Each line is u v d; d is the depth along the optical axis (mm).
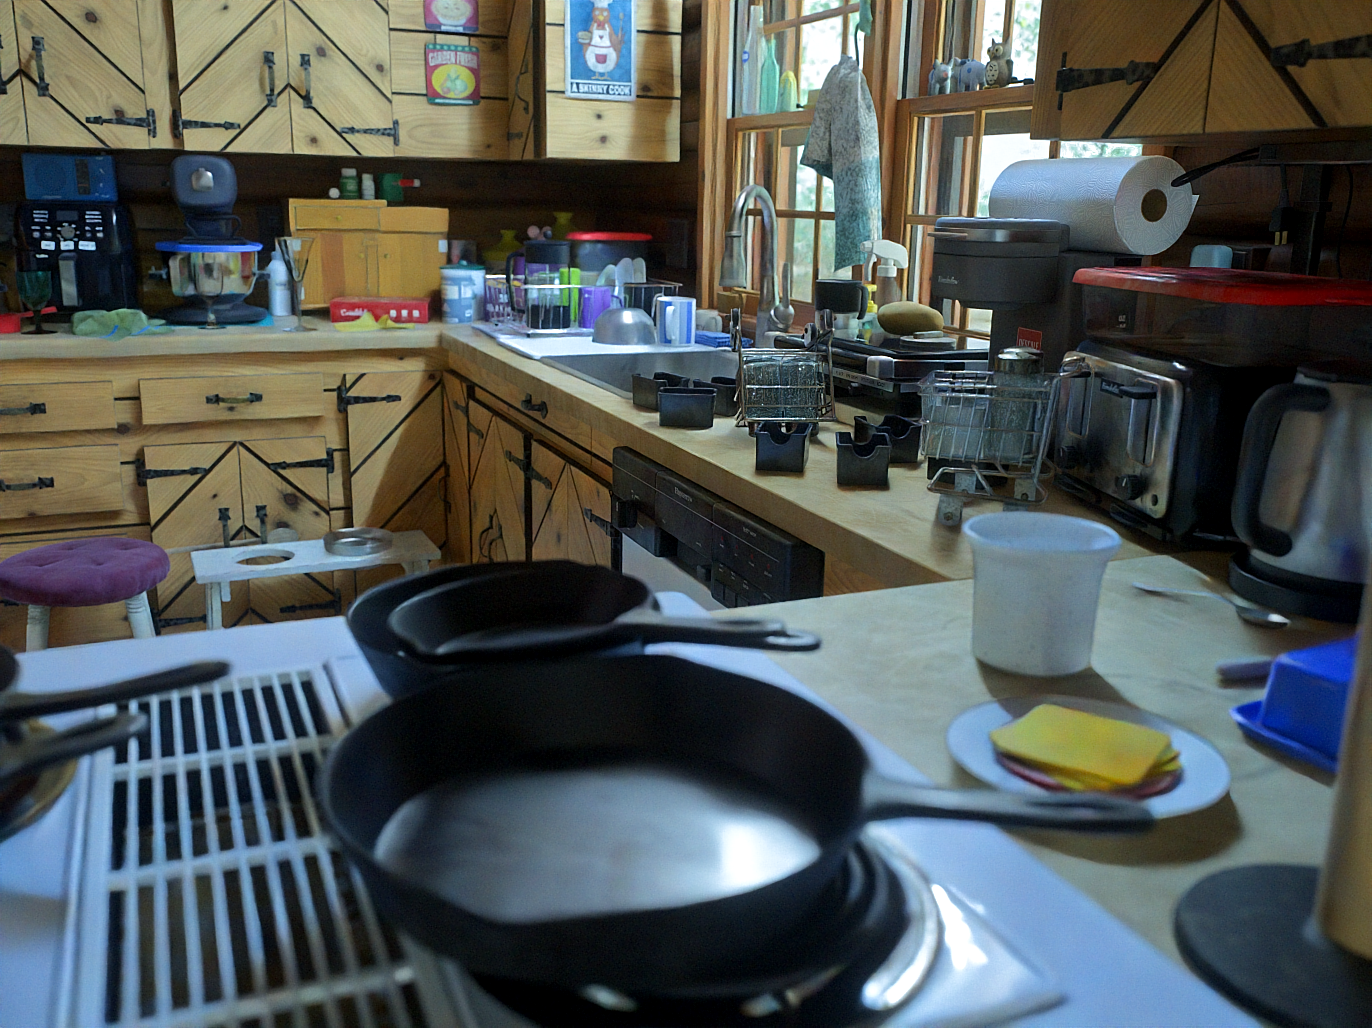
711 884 561
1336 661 803
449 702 668
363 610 809
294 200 3270
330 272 3363
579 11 3007
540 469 2393
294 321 3243
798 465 1581
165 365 2893
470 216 3699
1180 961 578
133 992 516
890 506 1421
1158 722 804
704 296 3111
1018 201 1732
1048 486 1536
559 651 724
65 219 2989
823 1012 505
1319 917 578
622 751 692
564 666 703
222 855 624
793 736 654
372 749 616
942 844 649
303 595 3128
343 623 960
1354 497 1039
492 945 473
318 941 552
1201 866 662
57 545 2806
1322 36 1034
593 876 565
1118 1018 514
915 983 524
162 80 2972
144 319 2927
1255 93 1099
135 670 859
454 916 470
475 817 616
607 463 2105
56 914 567
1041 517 981
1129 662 953
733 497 1584
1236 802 733
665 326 2743
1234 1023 512
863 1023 498
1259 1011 535
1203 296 1217
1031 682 909
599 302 2955
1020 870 625
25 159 3050
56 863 609
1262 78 1091
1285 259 1546
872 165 2290
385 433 3114
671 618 747
